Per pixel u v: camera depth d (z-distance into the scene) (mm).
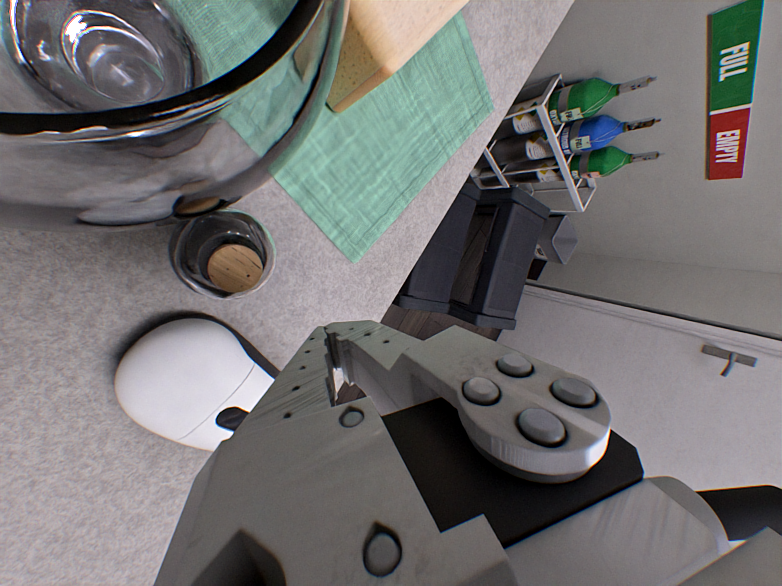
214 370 150
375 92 200
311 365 81
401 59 127
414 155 229
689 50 758
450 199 263
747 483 1033
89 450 156
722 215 1106
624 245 1546
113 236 142
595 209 1430
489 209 1362
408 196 235
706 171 998
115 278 146
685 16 710
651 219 1301
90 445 155
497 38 252
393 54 124
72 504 157
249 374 163
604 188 1290
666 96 872
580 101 901
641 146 1042
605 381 1459
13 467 140
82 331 143
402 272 251
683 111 882
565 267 1843
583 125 997
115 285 147
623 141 1061
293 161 180
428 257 1193
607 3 764
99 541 168
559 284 1813
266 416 61
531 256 1309
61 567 160
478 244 1660
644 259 1558
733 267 1291
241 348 165
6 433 136
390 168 220
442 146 243
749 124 825
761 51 694
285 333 203
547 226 1592
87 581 169
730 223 1117
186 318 160
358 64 135
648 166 1093
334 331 102
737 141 871
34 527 150
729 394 1164
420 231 252
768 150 854
